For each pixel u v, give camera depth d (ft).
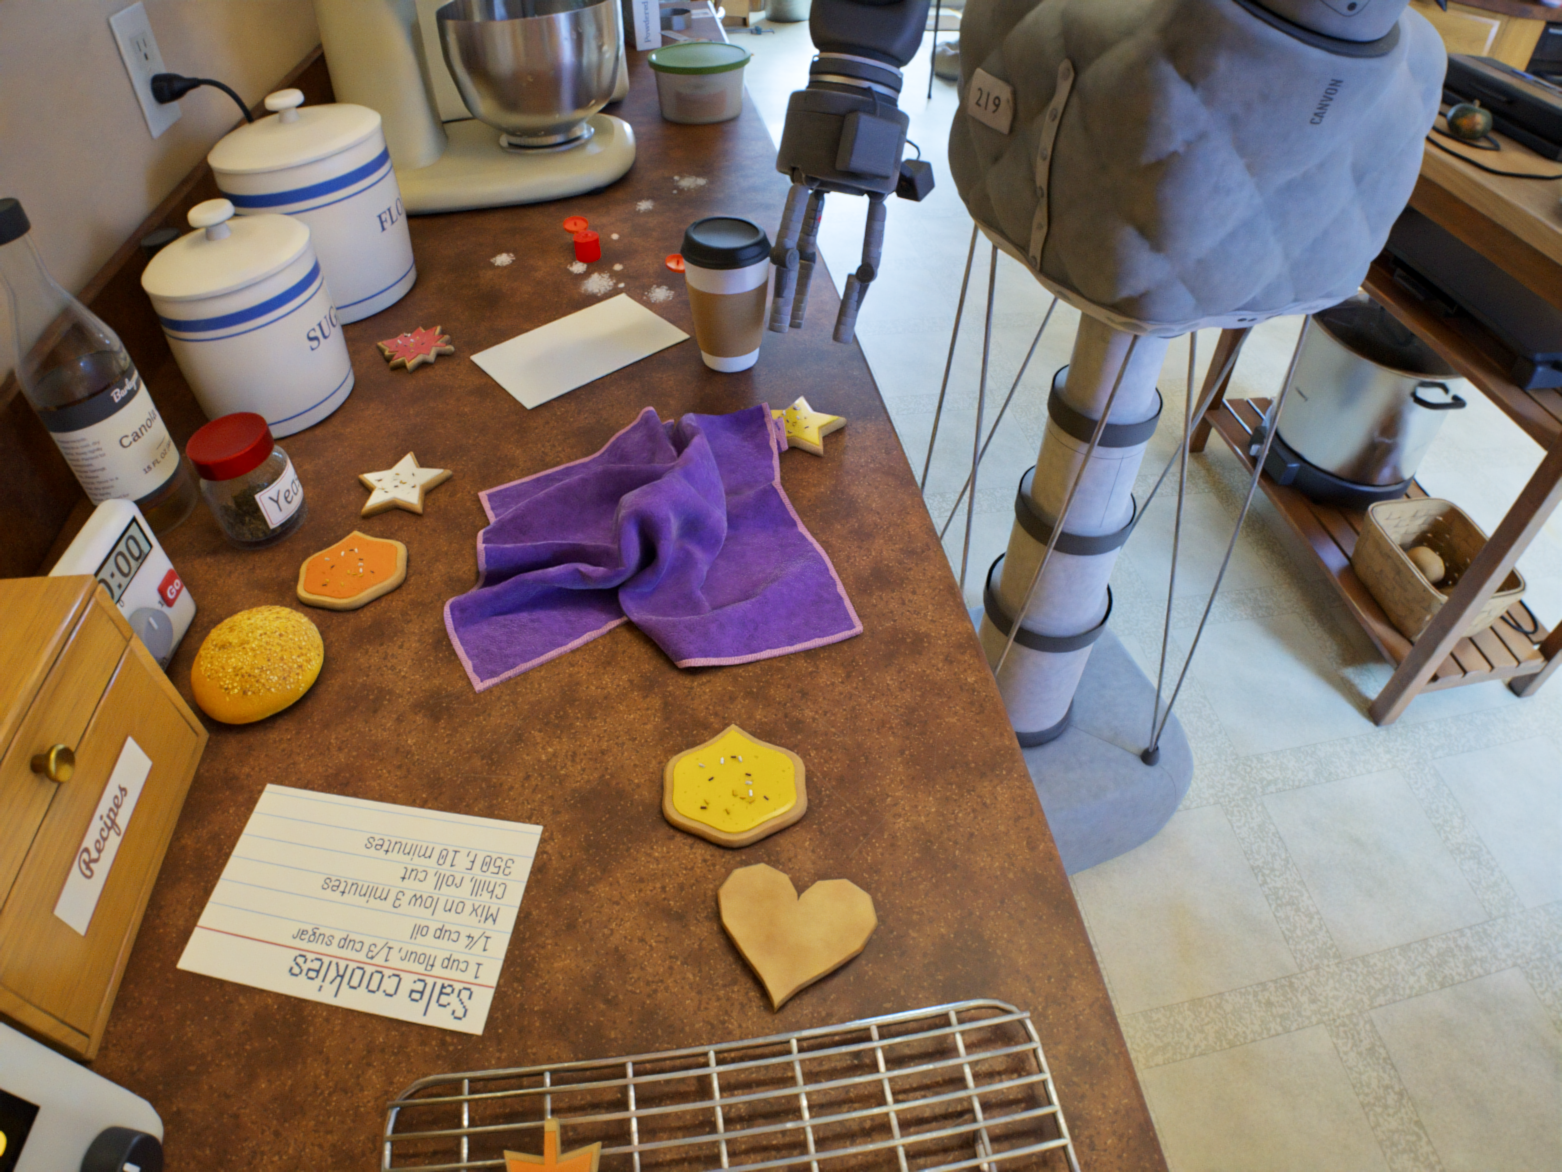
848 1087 1.108
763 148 3.431
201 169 2.682
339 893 1.297
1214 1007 3.911
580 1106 1.093
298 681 1.522
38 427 1.838
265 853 1.342
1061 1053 1.126
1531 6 7.274
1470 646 4.861
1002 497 6.501
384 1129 1.021
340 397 2.201
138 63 2.348
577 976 1.218
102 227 2.208
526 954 1.240
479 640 1.649
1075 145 2.138
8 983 0.967
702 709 1.543
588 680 1.590
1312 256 2.219
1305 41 1.714
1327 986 3.934
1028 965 1.215
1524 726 4.933
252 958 1.220
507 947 1.247
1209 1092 3.640
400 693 1.573
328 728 1.519
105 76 2.207
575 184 3.049
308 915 1.271
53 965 1.051
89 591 1.199
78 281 2.098
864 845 1.357
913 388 7.497
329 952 1.231
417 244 2.890
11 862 1.000
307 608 1.722
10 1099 0.744
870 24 1.733
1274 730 5.008
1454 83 4.551
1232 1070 3.699
